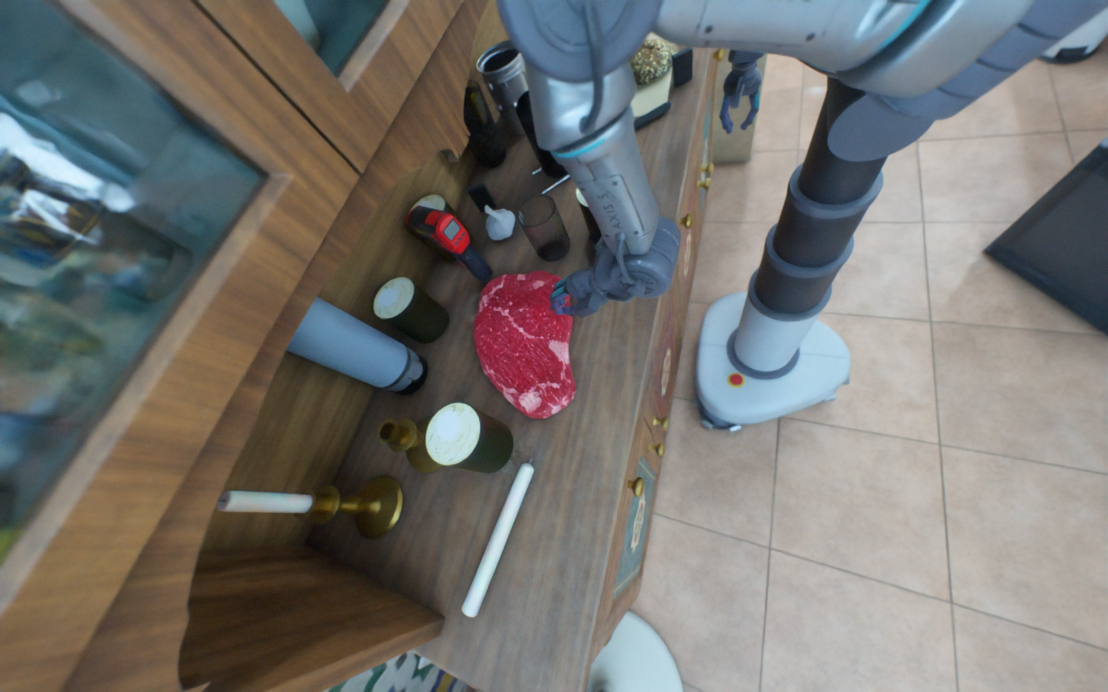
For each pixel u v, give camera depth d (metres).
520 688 0.423
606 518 0.468
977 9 0.182
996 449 1.033
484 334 0.625
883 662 0.937
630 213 0.295
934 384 1.139
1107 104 1.310
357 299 0.618
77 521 0.167
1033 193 1.268
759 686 0.990
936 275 1.258
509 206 0.762
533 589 0.461
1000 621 0.905
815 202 0.536
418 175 0.702
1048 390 1.049
